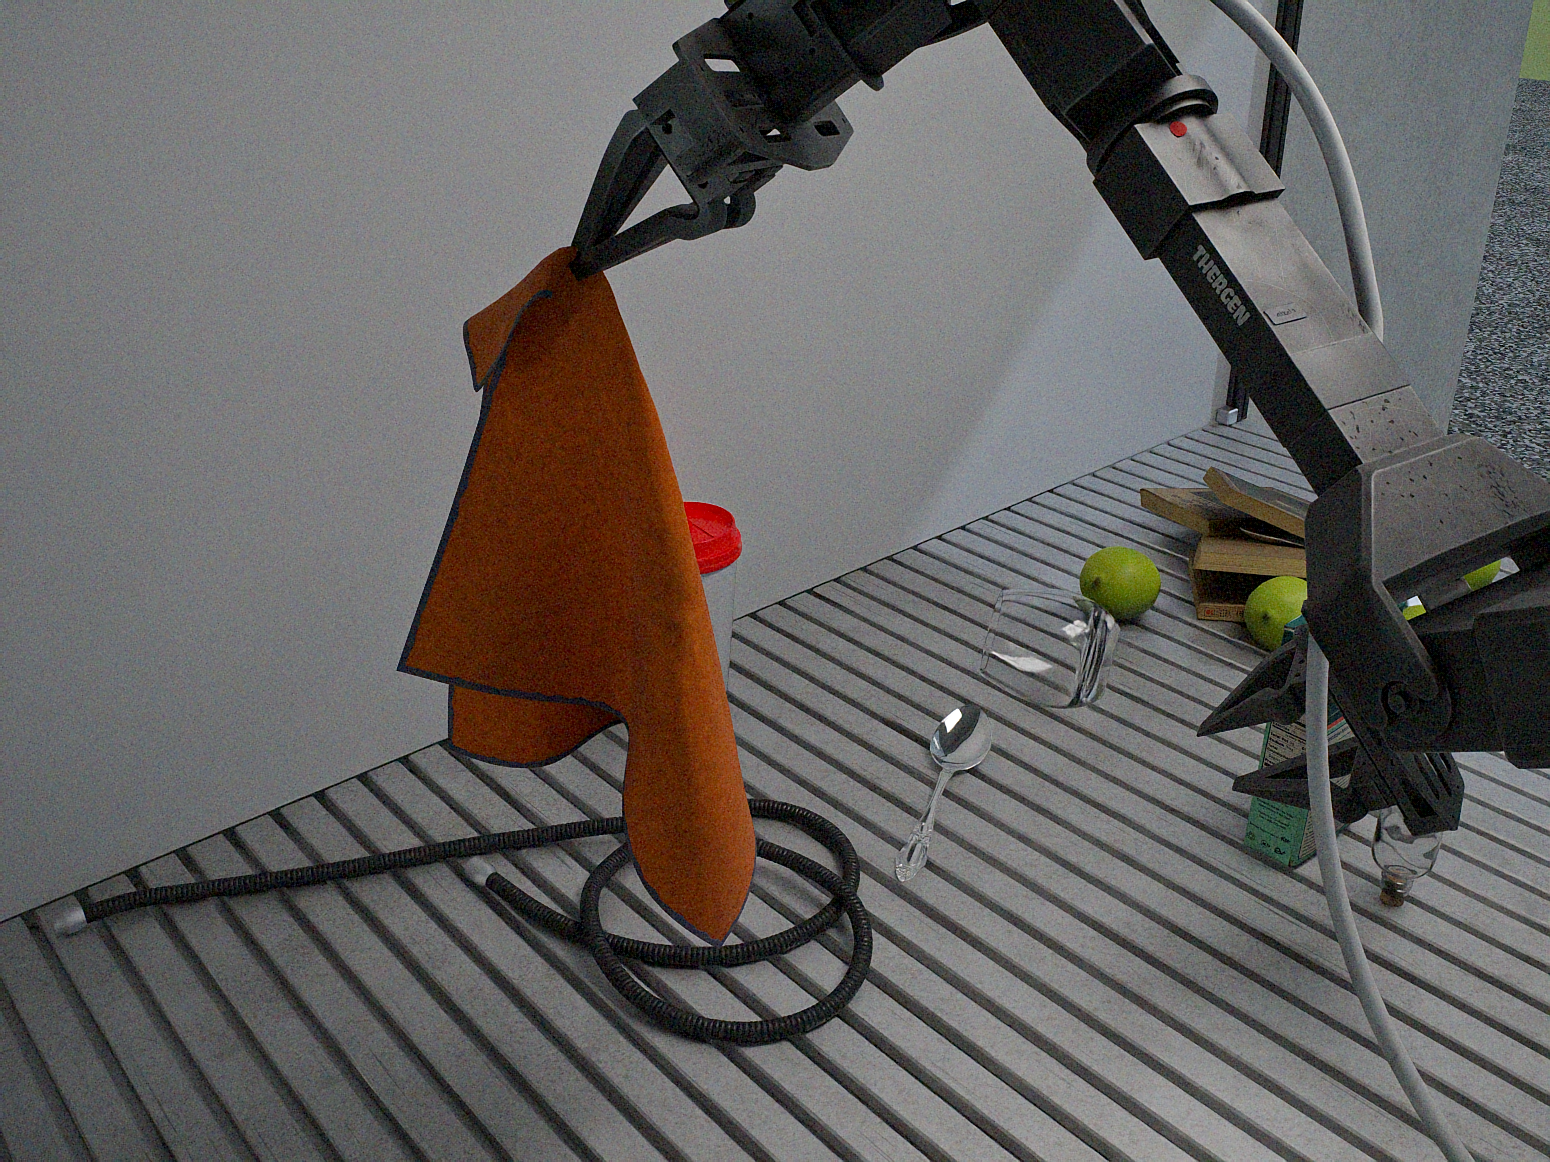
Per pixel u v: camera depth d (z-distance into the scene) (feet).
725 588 3.597
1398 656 1.229
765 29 1.699
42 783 2.956
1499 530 1.319
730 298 3.736
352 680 3.378
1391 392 1.391
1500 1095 2.513
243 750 3.248
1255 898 3.017
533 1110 2.533
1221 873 3.116
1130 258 4.833
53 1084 2.640
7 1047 2.672
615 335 1.944
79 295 2.673
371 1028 2.716
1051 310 4.646
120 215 2.671
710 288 3.680
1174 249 1.453
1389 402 1.383
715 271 3.671
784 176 3.711
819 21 1.691
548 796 3.394
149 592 2.970
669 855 2.209
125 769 3.071
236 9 2.678
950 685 3.823
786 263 3.821
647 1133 2.531
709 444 3.866
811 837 3.240
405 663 2.106
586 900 2.937
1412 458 1.325
